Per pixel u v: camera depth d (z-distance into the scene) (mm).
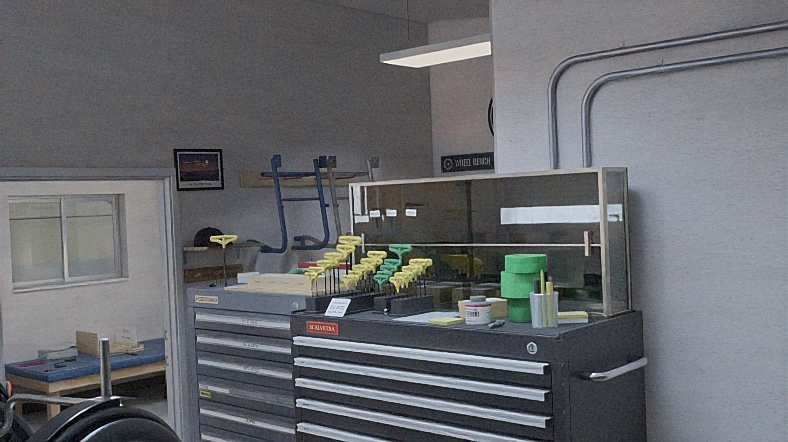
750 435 2376
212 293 3365
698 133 2438
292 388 3069
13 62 4171
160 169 4770
